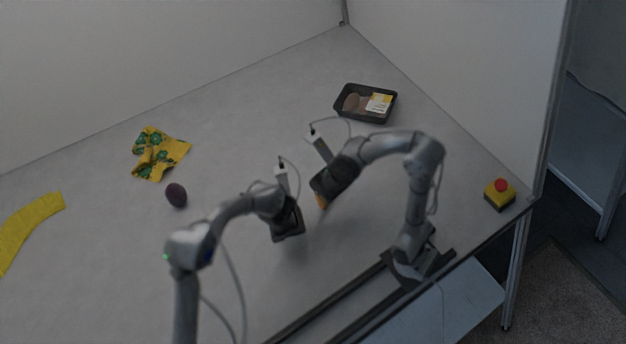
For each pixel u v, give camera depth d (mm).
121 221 1534
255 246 1469
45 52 1564
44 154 1720
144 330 1303
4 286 1392
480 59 1523
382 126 1797
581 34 1942
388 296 1337
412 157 1058
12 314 1337
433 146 1081
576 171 2474
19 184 1638
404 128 1789
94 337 1292
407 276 1364
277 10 2000
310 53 2093
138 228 1516
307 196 1590
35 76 1581
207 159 1701
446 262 1397
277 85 1957
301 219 1437
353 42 2142
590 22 1873
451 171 1652
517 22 1313
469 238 1478
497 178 1564
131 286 1387
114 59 1705
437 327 1954
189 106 1882
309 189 1609
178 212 1554
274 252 1454
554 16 1196
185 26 1800
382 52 2081
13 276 1413
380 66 2029
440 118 1821
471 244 1464
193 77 1920
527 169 1565
